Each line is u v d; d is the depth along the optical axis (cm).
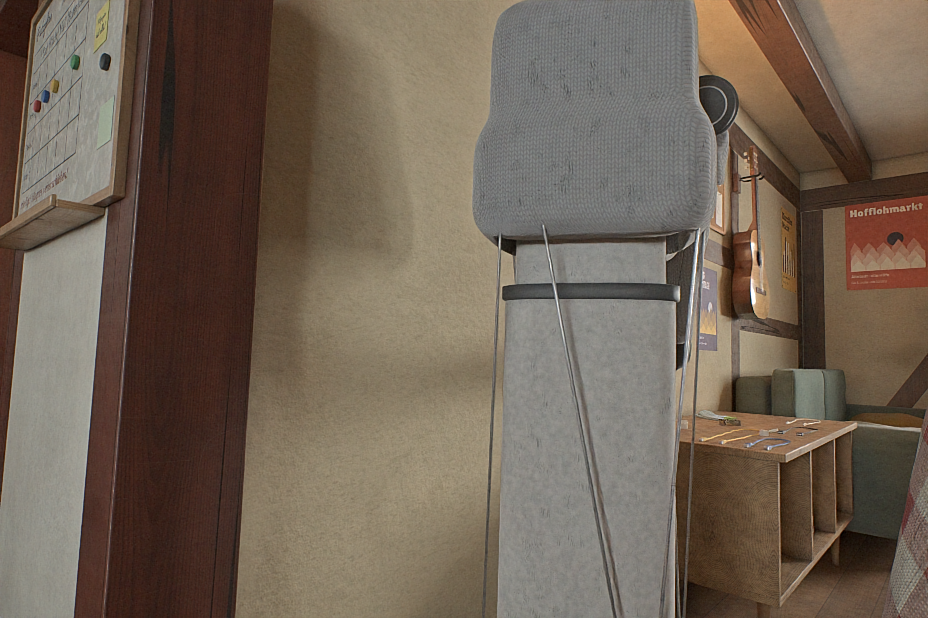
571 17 103.7
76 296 103.9
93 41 105.8
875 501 251.0
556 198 99.7
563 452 101.7
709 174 96.2
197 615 90.6
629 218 97.0
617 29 101.1
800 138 385.0
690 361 266.4
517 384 106.1
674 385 101.2
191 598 90.0
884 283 412.4
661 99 97.5
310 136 114.9
